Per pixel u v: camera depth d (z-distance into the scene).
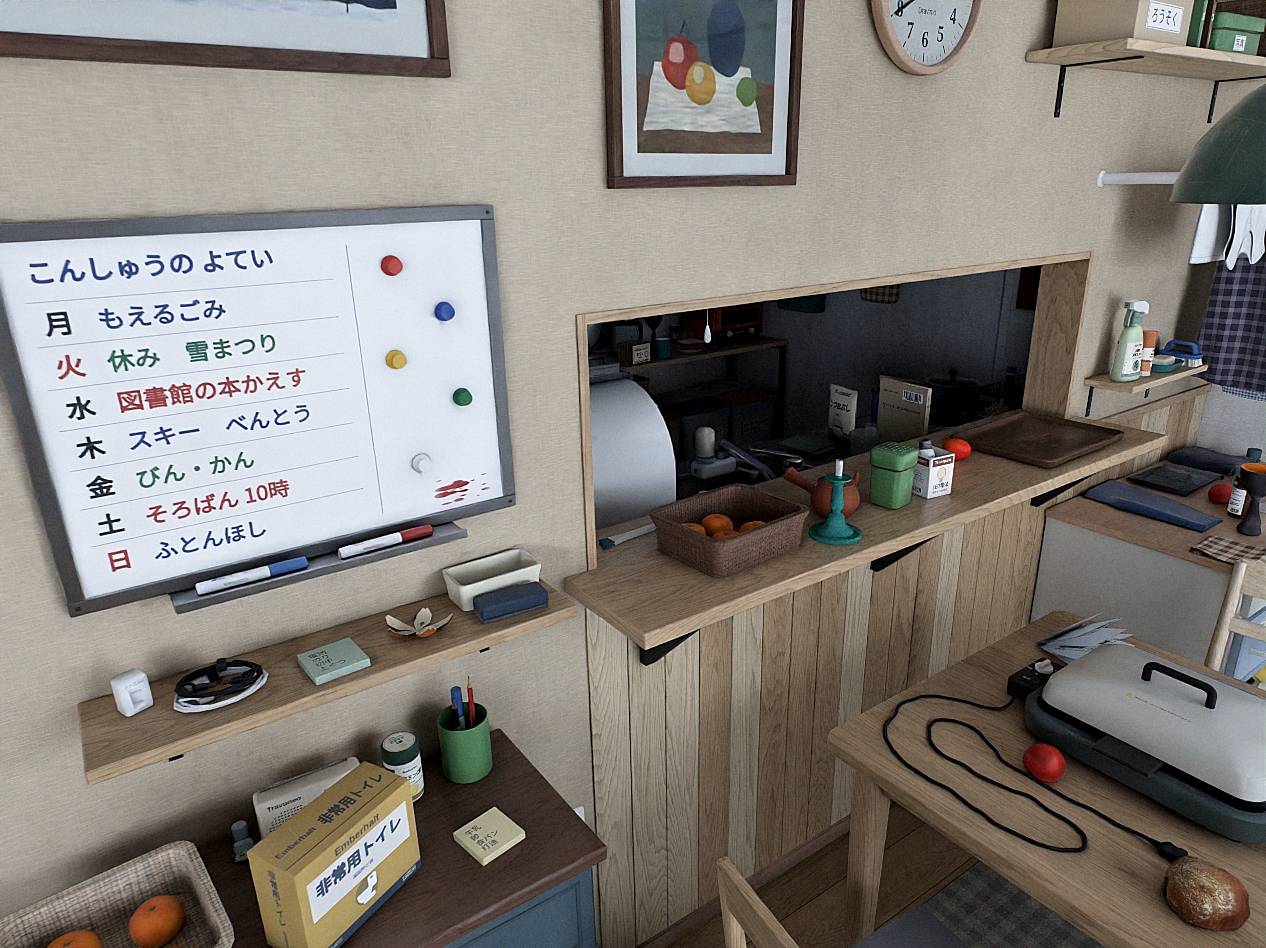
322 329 1.125
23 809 1.082
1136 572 2.255
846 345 4.143
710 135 1.402
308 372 1.129
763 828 2.041
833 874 2.134
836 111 1.564
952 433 2.253
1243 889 1.134
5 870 1.089
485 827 1.227
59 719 1.078
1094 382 2.343
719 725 1.838
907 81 1.649
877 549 1.586
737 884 1.119
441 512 1.295
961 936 1.948
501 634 1.235
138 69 0.945
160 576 1.091
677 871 1.892
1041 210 2.028
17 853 1.092
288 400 1.124
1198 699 1.384
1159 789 1.316
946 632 2.292
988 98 1.804
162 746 0.997
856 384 4.143
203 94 0.987
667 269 1.438
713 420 4.332
